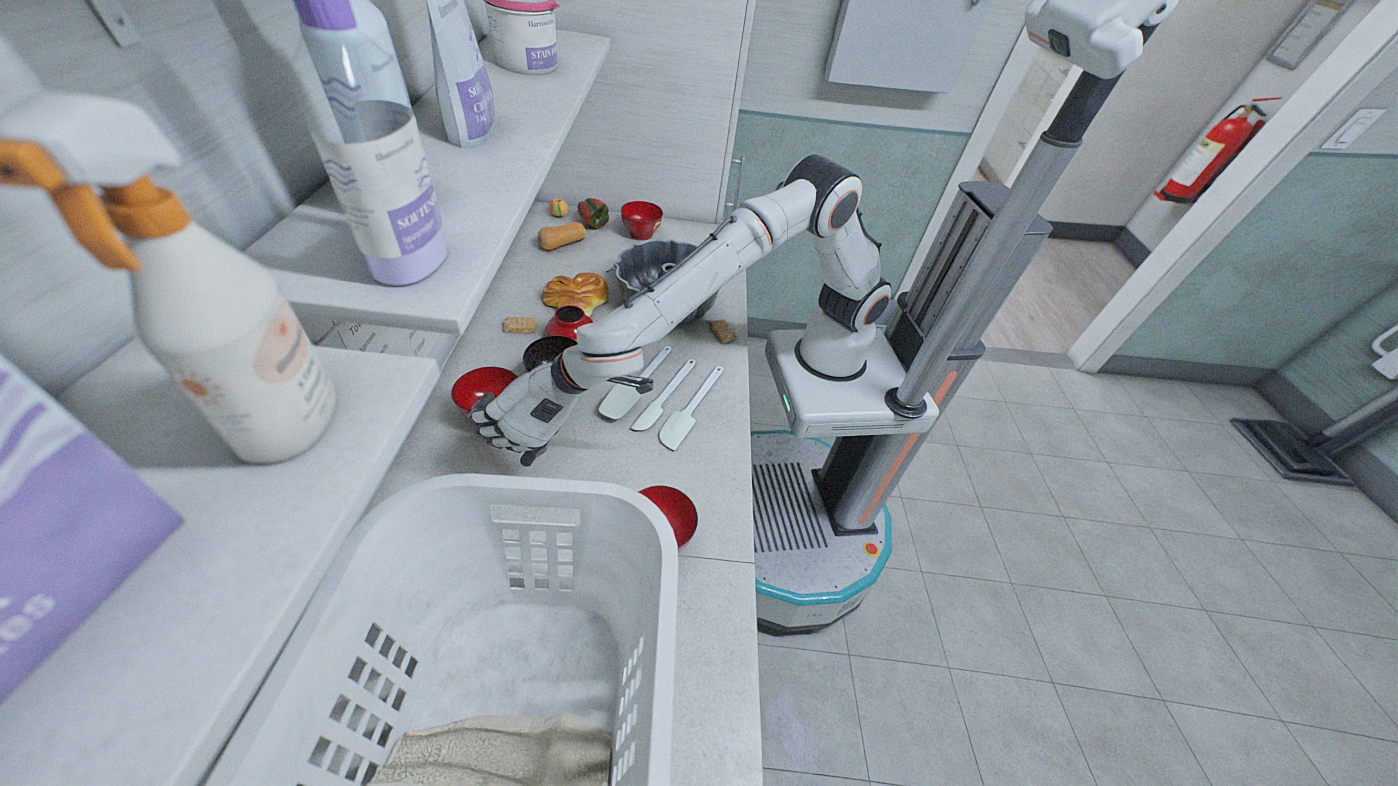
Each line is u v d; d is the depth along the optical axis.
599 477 0.989
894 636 1.787
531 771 0.668
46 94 0.304
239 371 0.385
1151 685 1.789
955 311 1.023
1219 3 2.917
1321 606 2.053
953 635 1.813
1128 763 1.636
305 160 0.716
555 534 0.730
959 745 1.604
